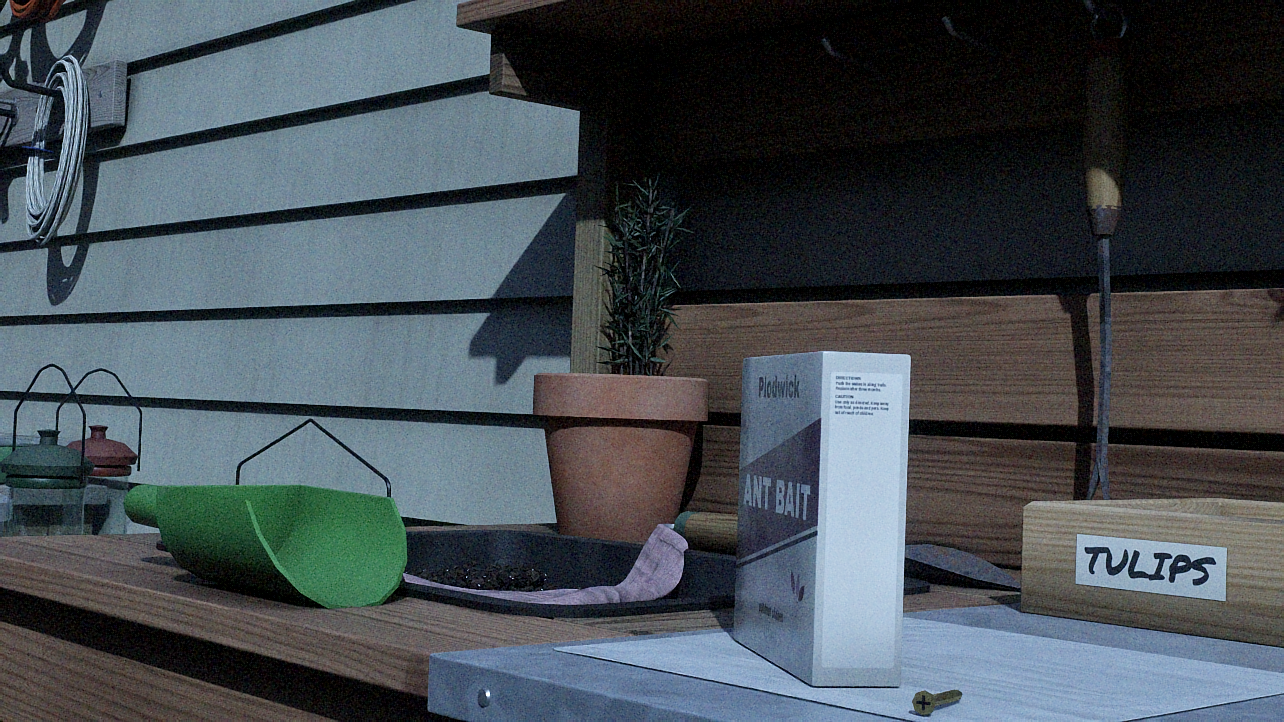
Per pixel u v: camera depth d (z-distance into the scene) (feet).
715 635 2.545
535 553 4.247
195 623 2.790
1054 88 3.856
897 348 4.155
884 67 4.226
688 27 4.531
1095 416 3.738
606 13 4.403
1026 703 2.033
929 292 4.335
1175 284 3.825
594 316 4.784
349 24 6.405
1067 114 3.827
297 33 6.685
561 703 2.085
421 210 6.005
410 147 6.043
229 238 7.002
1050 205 4.055
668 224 4.485
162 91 7.486
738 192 4.844
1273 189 3.642
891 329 4.172
